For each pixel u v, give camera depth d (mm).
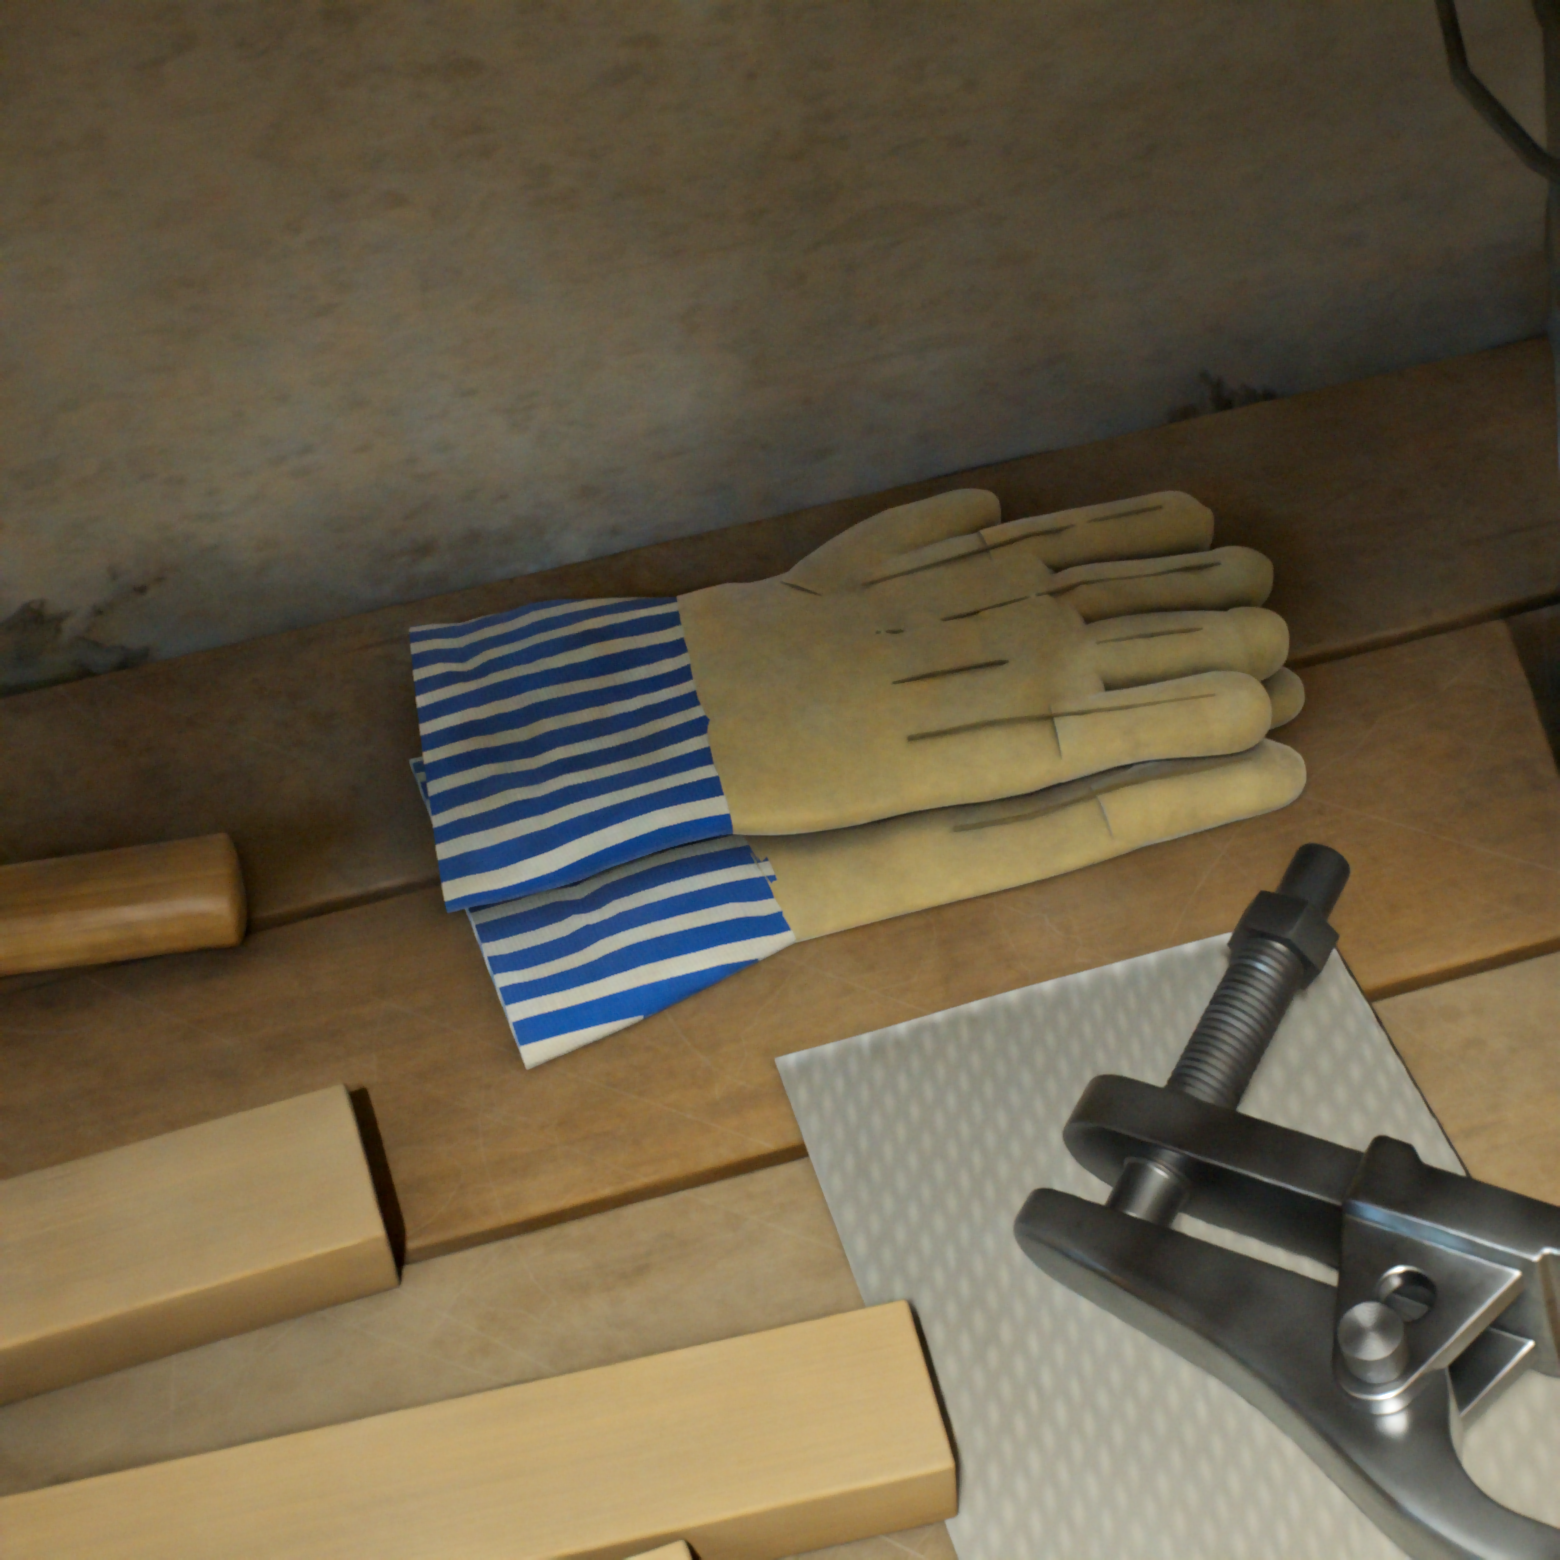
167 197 774
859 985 709
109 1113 696
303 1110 663
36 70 738
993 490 855
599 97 791
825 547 802
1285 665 790
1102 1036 687
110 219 773
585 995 705
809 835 744
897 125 826
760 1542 583
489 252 815
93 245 777
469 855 721
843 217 842
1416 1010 690
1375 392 878
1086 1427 607
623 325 846
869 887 729
